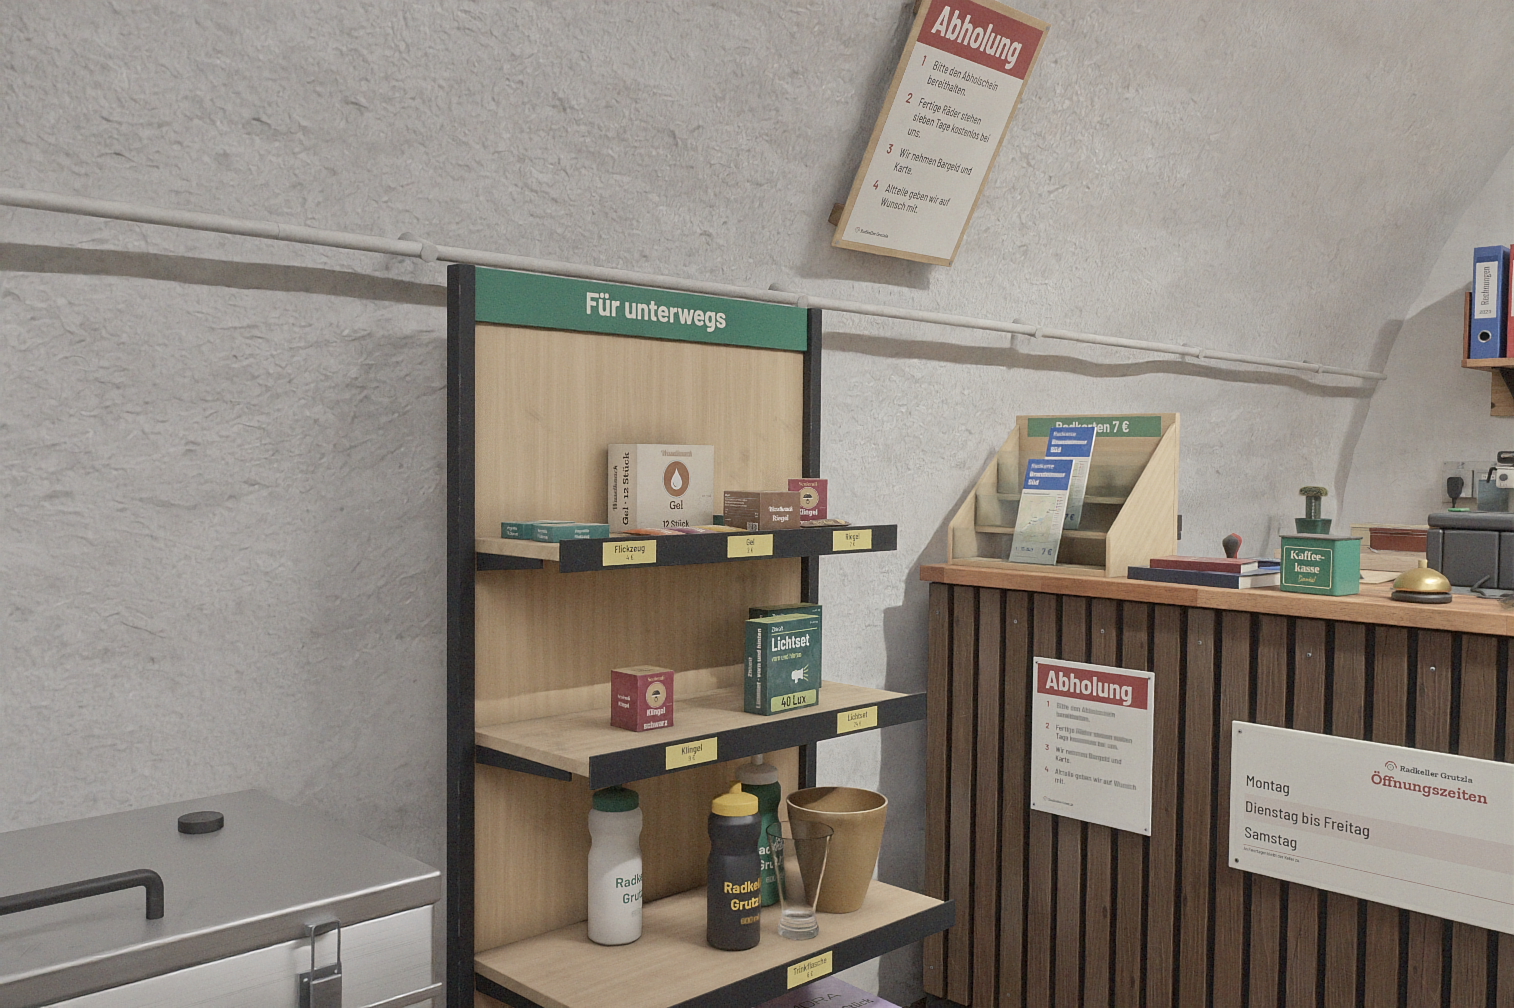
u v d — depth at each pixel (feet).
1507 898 6.067
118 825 4.465
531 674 5.866
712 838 5.776
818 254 7.462
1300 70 9.596
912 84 7.024
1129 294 9.734
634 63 6.073
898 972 9.084
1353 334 12.723
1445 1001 6.345
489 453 5.669
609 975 5.479
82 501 5.098
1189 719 7.186
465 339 5.497
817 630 6.232
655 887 6.428
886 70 7.066
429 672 6.359
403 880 3.961
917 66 6.980
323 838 4.351
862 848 6.161
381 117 5.385
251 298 5.331
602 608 6.134
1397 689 6.412
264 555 5.647
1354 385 13.221
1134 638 7.416
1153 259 9.775
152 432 5.226
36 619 5.053
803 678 6.164
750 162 6.804
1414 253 12.764
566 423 5.950
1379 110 10.660
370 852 4.209
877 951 5.986
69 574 5.119
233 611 5.587
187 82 4.858
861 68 6.948
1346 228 11.530
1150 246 9.670
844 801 6.561
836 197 7.334
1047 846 7.851
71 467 5.044
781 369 6.915
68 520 5.080
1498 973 6.122
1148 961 7.393
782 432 6.938
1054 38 7.750
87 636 5.201
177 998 3.501
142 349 5.097
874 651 8.720
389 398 5.874
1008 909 8.059
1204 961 7.155
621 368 6.162
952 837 8.350
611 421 6.131
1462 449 13.024
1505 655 6.127
